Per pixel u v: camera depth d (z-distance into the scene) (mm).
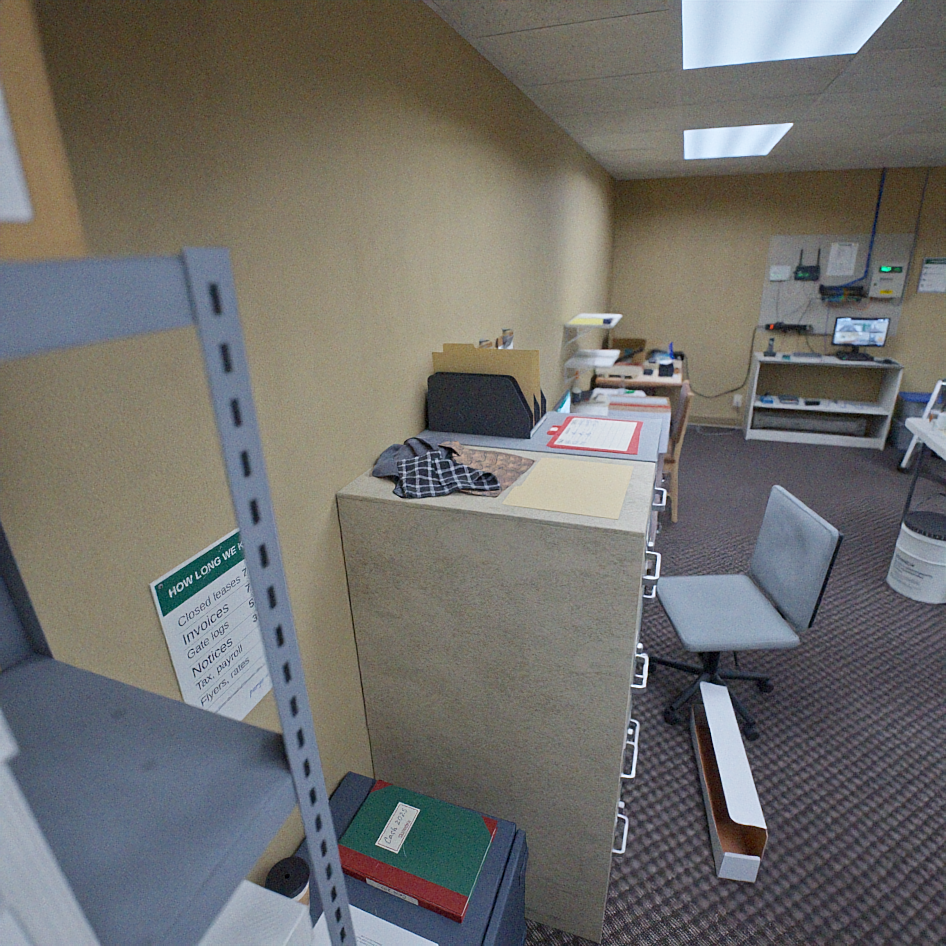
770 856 1735
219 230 868
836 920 1550
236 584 981
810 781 1978
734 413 5819
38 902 285
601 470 1328
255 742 522
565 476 1300
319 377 1160
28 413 630
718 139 3373
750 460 4965
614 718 1220
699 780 2005
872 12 1487
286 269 1027
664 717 2287
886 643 2649
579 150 3499
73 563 699
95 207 677
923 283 4861
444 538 1199
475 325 2018
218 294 357
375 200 1292
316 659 1255
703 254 5388
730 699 2243
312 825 529
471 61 1736
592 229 4268
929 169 4553
